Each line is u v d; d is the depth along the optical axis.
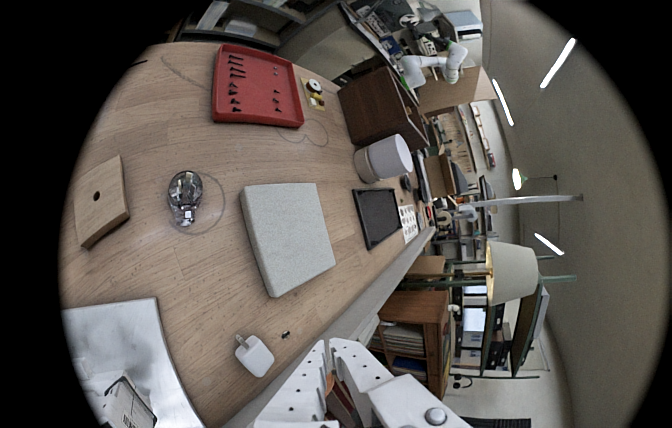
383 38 0.902
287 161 0.249
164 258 0.109
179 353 0.110
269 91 0.191
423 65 0.817
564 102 0.525
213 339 0.150
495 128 3.002
